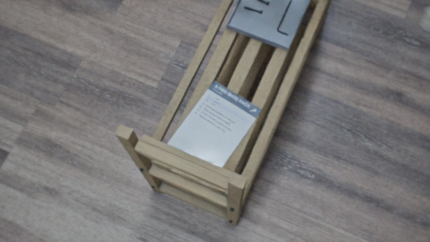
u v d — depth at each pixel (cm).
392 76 154.3
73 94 153.6
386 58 156.4
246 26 126.6
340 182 143.3
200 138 116.8
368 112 150.4
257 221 139.8
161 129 117.8
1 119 151.1
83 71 156.2
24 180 144.6
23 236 139.2
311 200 141.6
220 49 124.8
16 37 160.6
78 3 164.6
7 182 144.5
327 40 158.8
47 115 151.3
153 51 158.3
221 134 117.1
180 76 155.2
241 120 118.2
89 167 145.7
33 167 145.9
